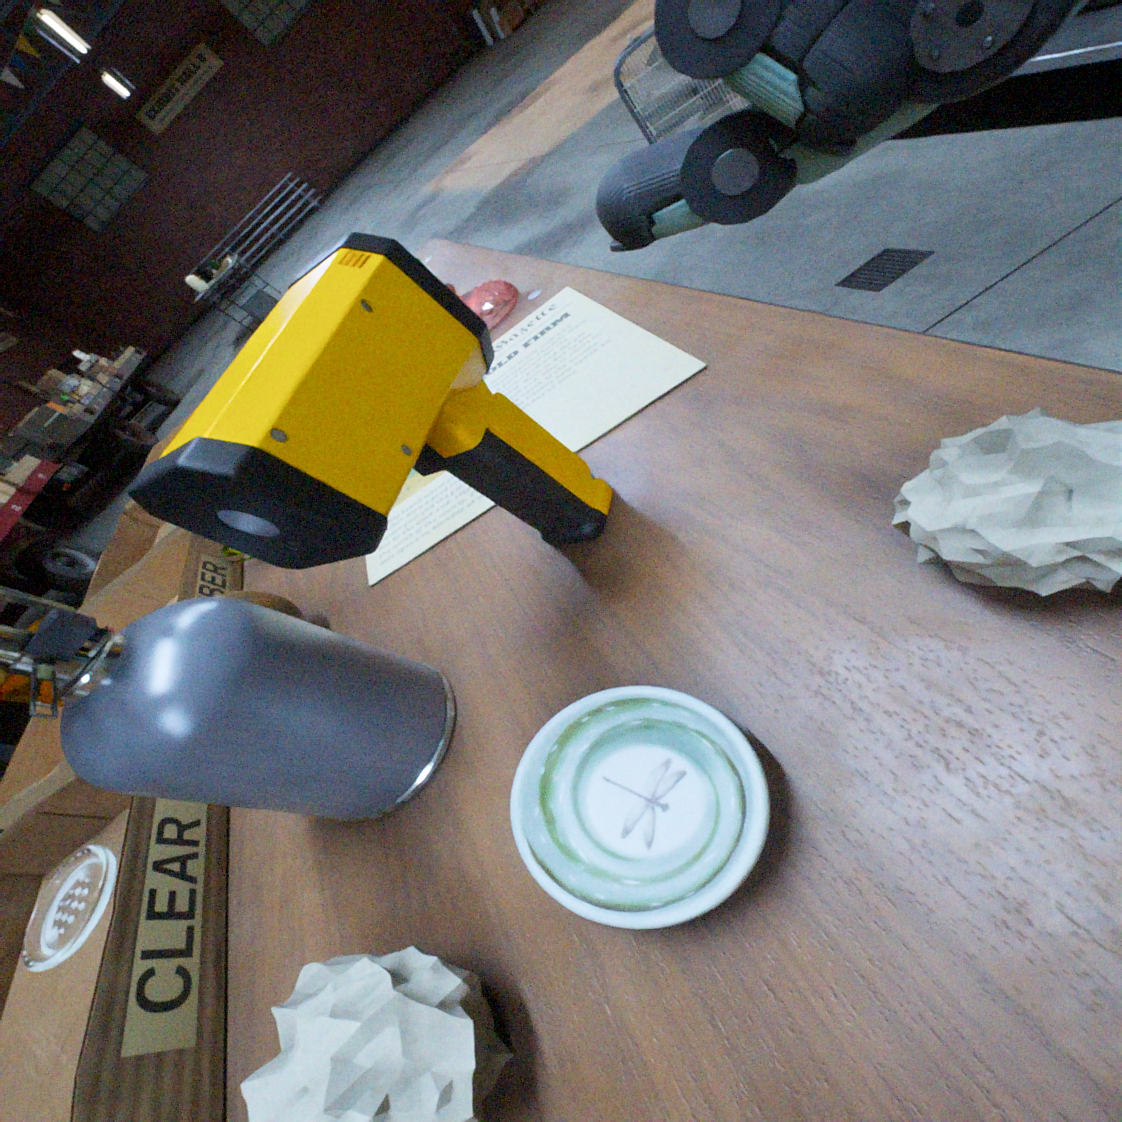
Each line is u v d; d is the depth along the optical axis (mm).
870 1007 154
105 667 227
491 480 287
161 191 15651
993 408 232
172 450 179
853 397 277
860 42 99
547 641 300
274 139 15574
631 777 221
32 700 188
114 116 14431
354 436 198
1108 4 1176
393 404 213
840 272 1487
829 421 277
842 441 265
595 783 228
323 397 191
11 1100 330
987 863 157
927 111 113
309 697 248
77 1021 336
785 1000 164
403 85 15562
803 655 219
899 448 246
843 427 270
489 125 6455
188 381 9203
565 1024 193
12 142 14239
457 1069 172
